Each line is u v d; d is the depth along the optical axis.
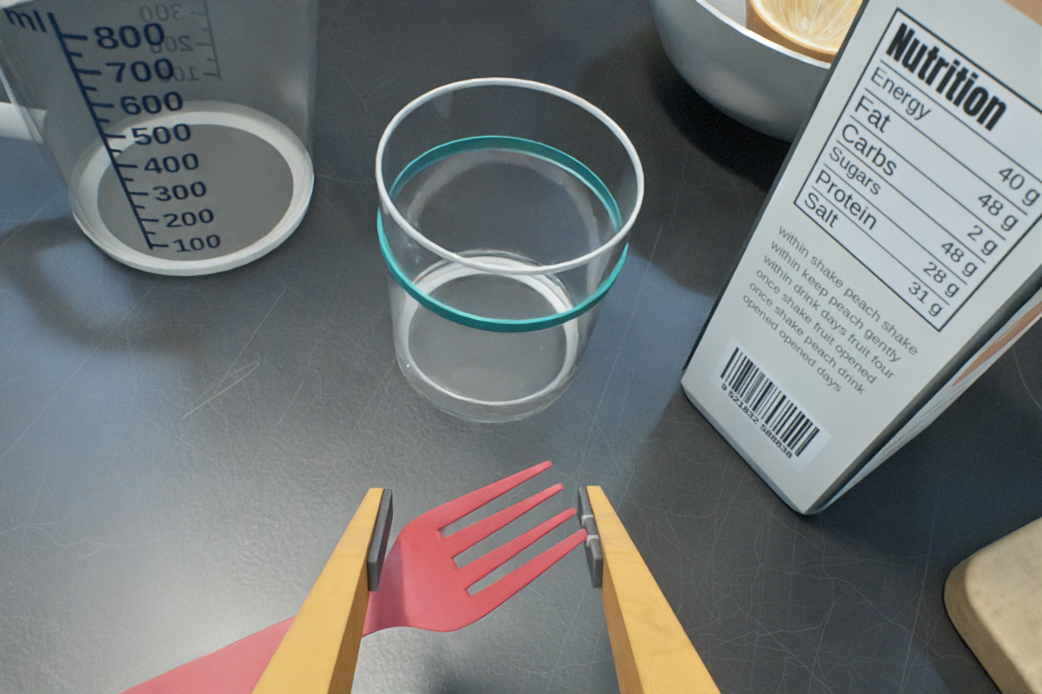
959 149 0.196
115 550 0.281
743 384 0.302
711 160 0.414
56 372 0.314
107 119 0.270
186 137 0.282
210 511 0.292
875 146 0.213
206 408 0.312
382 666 0.271
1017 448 0.343
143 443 0.302
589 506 0.199
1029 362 0.368
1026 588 0.290
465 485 0.307
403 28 0.442
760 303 0.275
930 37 0.189
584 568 0.296
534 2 0.466
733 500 0.316
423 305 0.266
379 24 0.442
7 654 0.260
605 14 0.468
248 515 0.292
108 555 0.280
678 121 0.427
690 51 0.377
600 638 0.283
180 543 0.285
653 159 0.410
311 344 0.332
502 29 0.451
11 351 0.316
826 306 0.252
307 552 0.288
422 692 0.268
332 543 0.290
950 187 0.202
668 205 0.394
